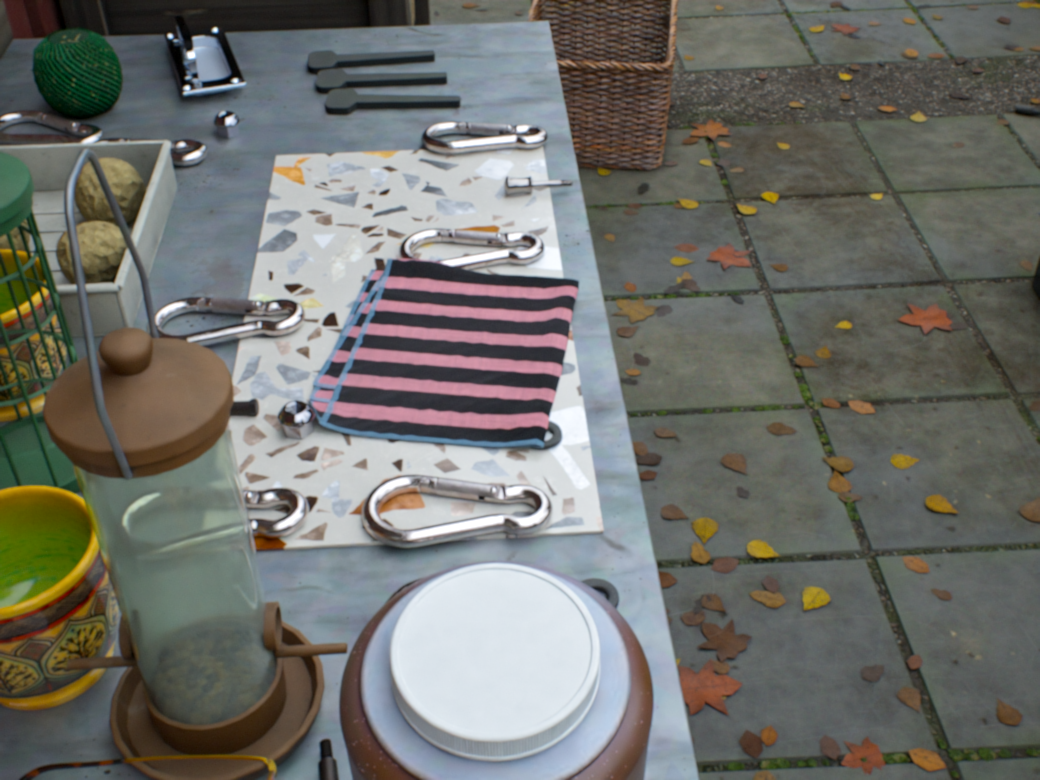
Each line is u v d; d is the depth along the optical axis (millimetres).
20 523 661
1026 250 2517
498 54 1283
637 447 2063
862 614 1776
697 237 2581
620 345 2291
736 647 1729
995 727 1624
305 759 619
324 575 716
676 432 2096
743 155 2856
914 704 1652
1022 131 2918
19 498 651
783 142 2902
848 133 2931
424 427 810
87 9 1543
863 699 1661
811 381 2197
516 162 1096
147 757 587
